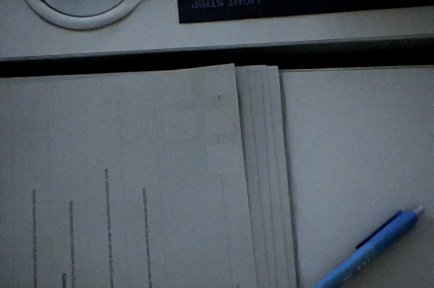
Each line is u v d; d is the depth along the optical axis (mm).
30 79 472
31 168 451
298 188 458
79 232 440
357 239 449
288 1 490
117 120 462
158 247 438
